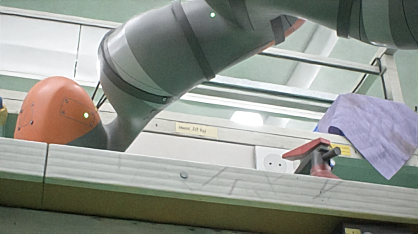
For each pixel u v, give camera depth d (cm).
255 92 234.1
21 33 194.8
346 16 76.5
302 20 92.3
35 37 195.2
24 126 101.5
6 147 56.2
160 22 91.6
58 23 199.9
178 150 136.3
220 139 140.5
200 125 141.1
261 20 86.4
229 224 64.0
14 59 189.5
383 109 159.1
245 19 85.8
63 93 101.2
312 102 244.4
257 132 143.7
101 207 61.1
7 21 195.9
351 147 147.8
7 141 56.5
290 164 139.9
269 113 201.2
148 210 61.6
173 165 59.1
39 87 103.3
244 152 139.8
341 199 61.5
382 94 488.3
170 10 93.6
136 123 99.7
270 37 92.2
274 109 201.3
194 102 196.6
